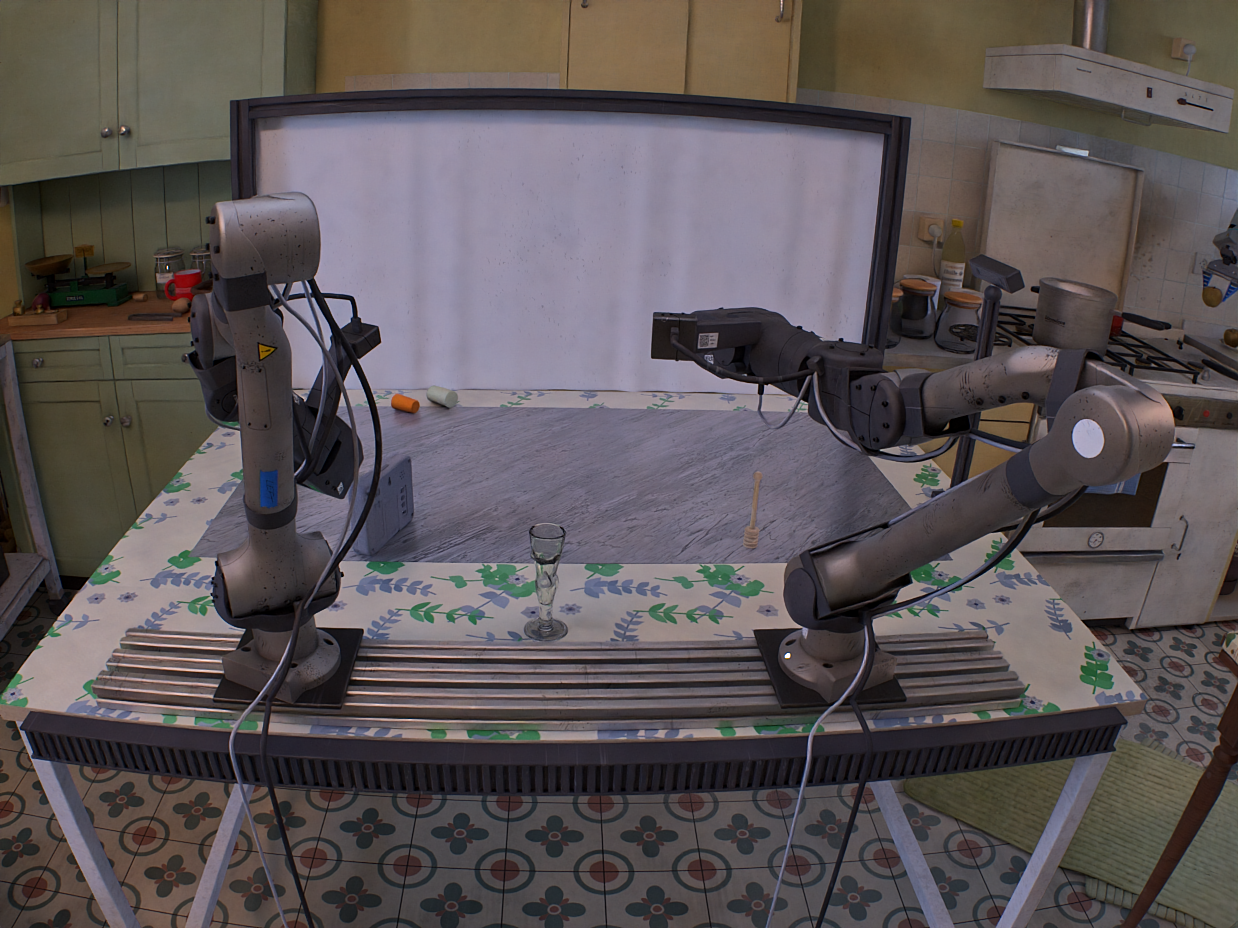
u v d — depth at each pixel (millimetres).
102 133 1939
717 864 1685
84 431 2177
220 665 845
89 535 2311
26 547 2310
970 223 2485
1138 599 2393
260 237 554
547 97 1500
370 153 1548
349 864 1622
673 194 1630
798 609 818
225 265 547
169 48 1899
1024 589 1105
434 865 1644
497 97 1493
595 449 1488
